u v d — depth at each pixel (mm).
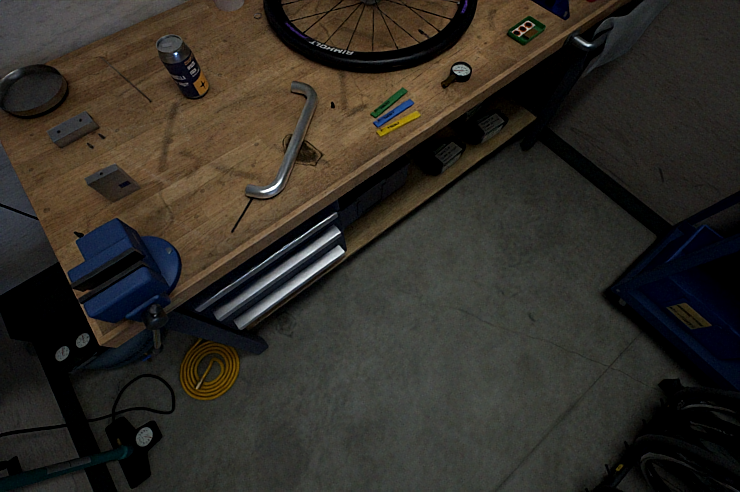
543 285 1577
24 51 831
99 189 666
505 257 1629
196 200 712
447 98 824
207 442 1326
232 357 1436
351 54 829
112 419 1337
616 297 1508
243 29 914
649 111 1384
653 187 1552
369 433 1340
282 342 1472
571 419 1364
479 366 1439
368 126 790
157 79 843
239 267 804
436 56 879
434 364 1441
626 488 1277
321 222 851
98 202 709
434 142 1607
